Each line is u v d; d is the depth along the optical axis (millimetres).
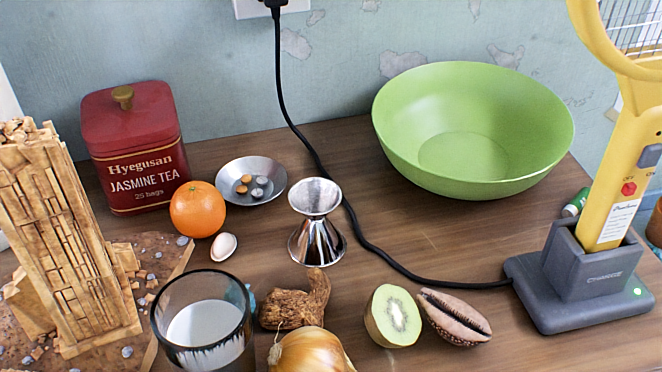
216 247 659
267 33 733
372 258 661
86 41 687
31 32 666
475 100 808
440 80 803
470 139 789
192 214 650
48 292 495
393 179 749
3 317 589
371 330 564
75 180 476
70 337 539
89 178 764
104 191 691
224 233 669
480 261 655
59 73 706
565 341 583
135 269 611
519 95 780
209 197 657
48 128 453
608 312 583
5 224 437
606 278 570
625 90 443
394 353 578
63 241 468
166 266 630
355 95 826
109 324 550
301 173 761
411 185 741
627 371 559
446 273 644
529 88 768
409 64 812
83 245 481
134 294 594
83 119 661
